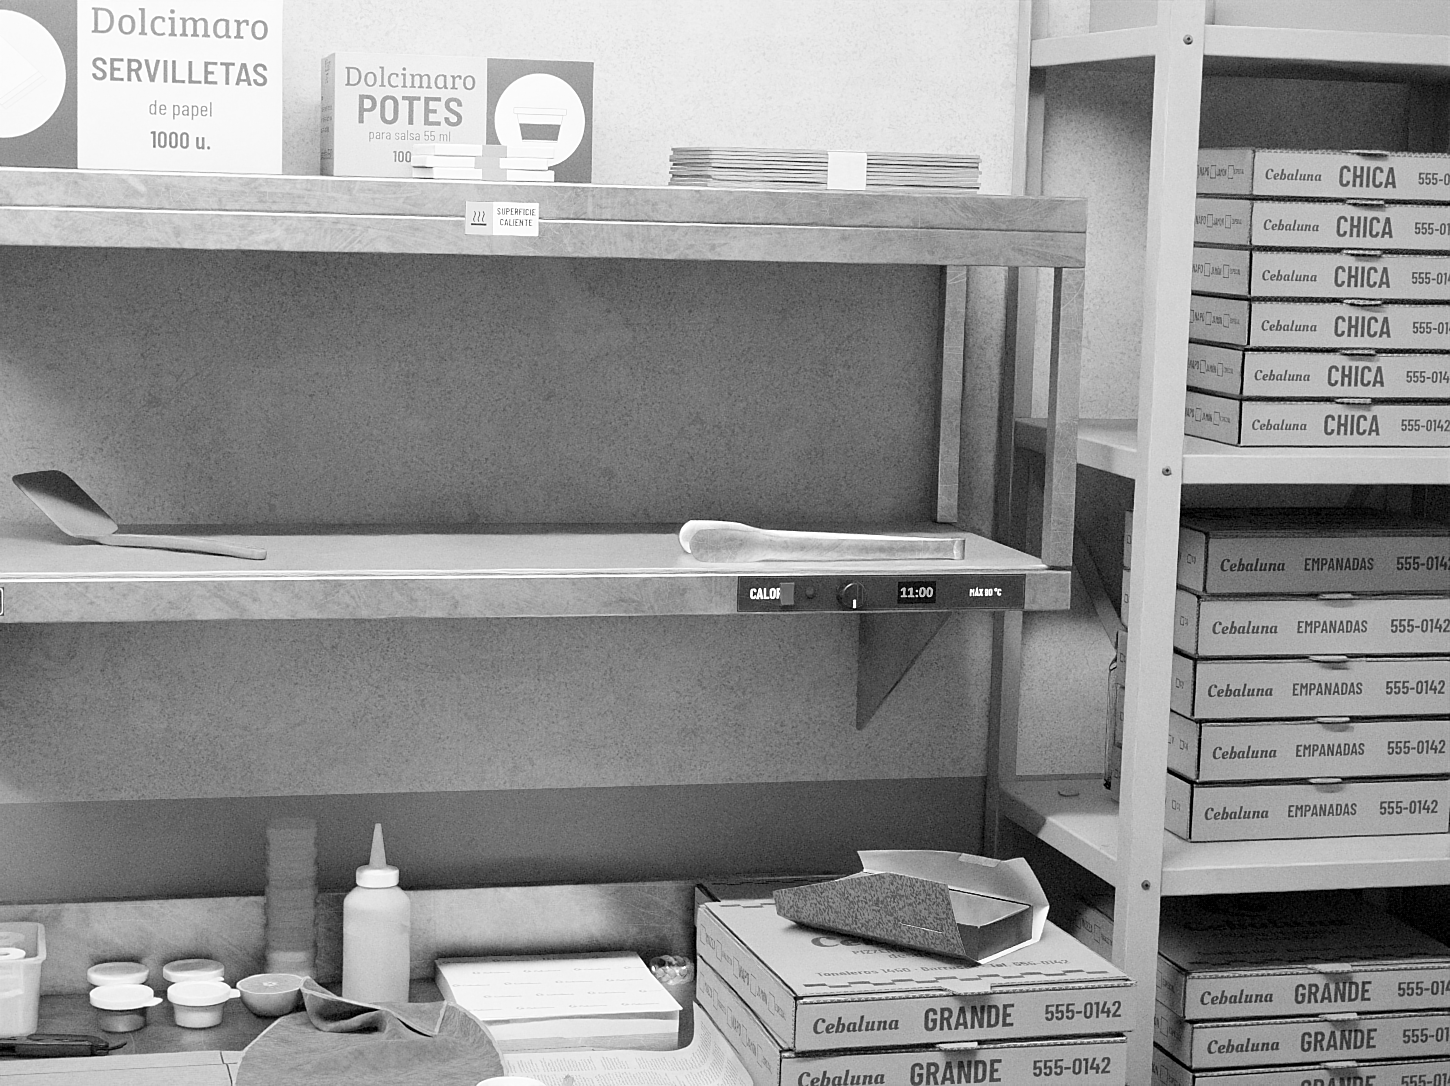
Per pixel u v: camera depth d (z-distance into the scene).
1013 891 2.708
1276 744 2.908
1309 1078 2.901
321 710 3.004
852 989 2.506
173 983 2.905
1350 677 2.919
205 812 2.988
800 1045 2.480
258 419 2.946
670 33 3.002
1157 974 2.932
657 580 2.685
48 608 2.543
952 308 3.089
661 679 3.096
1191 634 2.888
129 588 2.559
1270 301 3.092
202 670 2.966
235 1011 2.893
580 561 2.727
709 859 3.139
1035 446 3.038
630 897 3.078
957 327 3.094
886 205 2.692
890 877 2.570
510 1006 2.852
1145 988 2.802
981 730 3.201
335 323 2.953
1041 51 3.015
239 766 2.990
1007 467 3.111
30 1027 2.820
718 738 3.122
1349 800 2.944
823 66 3.050
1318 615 2.903
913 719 3.178
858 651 3.149
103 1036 2.798
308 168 2.924
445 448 3.001
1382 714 2.937
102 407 2.904
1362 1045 2.915
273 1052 2.747
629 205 2.629
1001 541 3.131
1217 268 2.879
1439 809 2.974
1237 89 3.175
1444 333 2.871
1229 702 2.889
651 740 3.103
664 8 2.997
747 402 3.079
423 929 3.024
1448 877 2.877
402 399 2.982
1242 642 2.886
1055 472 2.773
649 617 3.083
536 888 3.050
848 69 3.057
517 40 2.962
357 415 2.972
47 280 2.873
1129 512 3.050
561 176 2.749
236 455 2.945
